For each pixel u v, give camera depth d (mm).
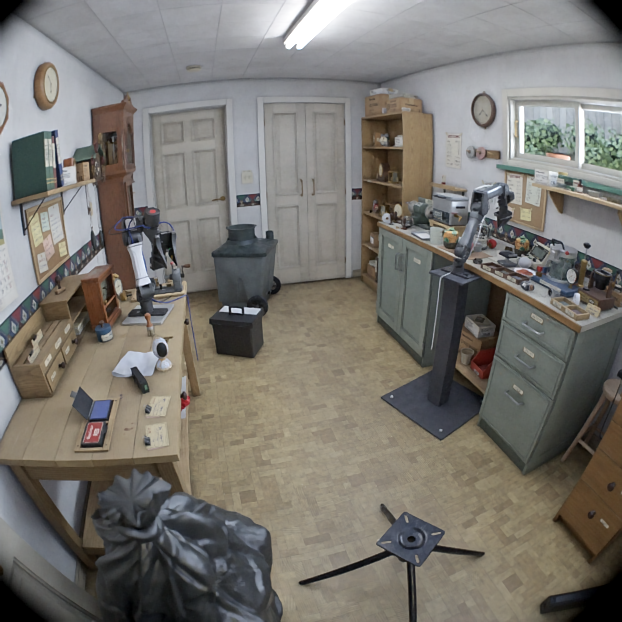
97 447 867
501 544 1195
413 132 2854
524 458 1524
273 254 3634
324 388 2415
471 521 1354
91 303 1489
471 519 1365
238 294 3455
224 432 2022
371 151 3713
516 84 1825
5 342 991
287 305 3676
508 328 1644
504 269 1783
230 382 2489
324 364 2685
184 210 3704
